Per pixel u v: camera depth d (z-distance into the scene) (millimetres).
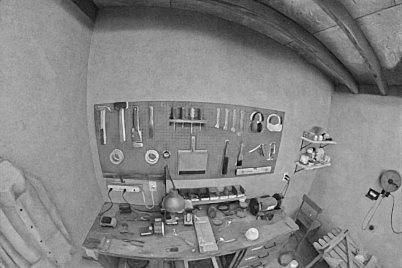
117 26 825
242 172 1368
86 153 1035
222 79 1123
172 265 1210
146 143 1162
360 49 389
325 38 645
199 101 1153
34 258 240
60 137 678
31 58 318
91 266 726
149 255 795
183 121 1096
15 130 310
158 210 1312
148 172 1241
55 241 419
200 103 1134
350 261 562
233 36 1008
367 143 852
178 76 1066
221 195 1361
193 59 1038
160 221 1107
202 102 1134
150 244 897
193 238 1004
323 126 1465
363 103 861
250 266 1102
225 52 1050
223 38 1006
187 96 1126
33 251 247
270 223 1125
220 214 1304
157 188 1331
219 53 1048
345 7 281
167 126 1149
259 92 1201
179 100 1127
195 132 1199
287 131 1374
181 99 1127
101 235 802
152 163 1184
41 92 454
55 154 625
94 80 944
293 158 1504
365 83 820
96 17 740
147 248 854
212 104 1150
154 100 1095
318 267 1013
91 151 1120
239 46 1045
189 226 1138
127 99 1054
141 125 1112
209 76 1101
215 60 1064
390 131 560
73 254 537
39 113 465
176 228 1103
